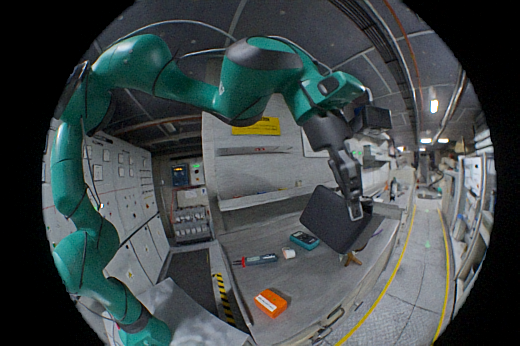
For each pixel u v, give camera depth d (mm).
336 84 107
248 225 727
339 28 260
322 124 155
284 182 809
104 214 449
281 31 360
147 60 69
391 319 325
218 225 649
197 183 2534
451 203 693
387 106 1035
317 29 312
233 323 700
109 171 565
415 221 1564
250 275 436
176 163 2371
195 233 2174
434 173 2808
